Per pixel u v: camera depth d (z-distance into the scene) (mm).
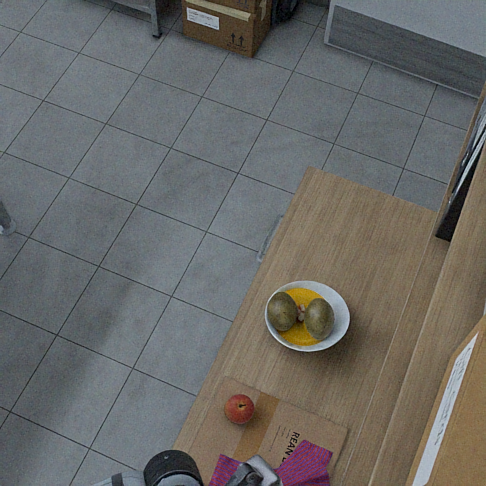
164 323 2546
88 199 2792
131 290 2606
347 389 1680
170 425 2370
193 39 3212
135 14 3285
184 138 2947
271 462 1590
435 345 777
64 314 2554
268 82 3105
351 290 1806
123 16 3277
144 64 3138
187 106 3029
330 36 3163
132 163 2880
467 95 3096
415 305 1207
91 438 2343
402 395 749
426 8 2821
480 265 826
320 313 1646
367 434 1099
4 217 2639
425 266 1243
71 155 2892
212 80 3103
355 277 1824
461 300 804
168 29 3244
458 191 1147
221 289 2617
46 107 3008
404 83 3121
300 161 2904
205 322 2552
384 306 1786
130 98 3043
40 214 2753
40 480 2275
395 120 3020
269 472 1106
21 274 2627
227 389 1668
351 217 1911
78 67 3121
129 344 2504
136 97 3046
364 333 1750
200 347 2505
